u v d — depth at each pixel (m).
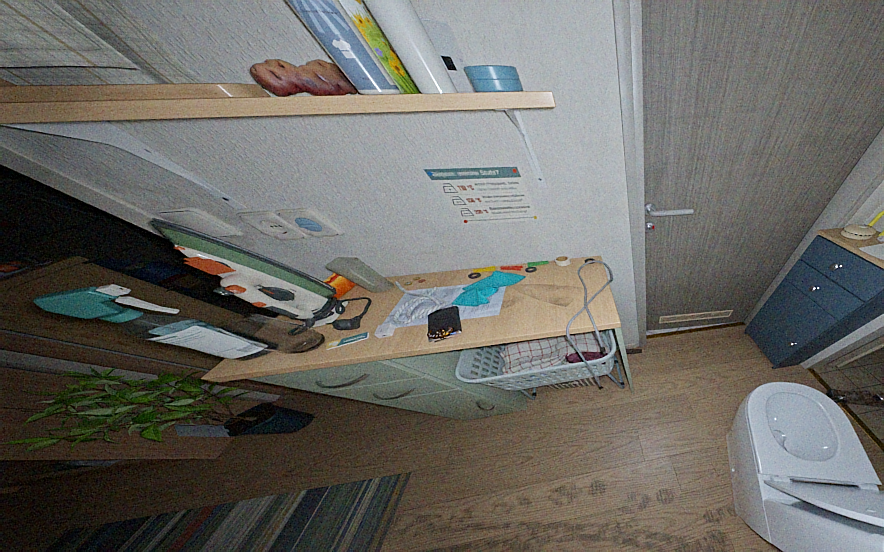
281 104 0.305
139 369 0.969
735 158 0.728
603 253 0.828
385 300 0.655
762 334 1.406
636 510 0.956
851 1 0.487
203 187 0.486
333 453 1.129
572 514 0.950
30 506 1.000
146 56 0.321
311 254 0.649
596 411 1.256
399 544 0.895
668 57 0.525
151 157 0.431
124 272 2.084
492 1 0.360
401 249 0.683
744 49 0.529
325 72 0.351
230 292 0.455
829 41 0.533
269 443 1.167
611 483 1.023
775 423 0.978
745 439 0.839
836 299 0.896
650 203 0.819
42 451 0.803
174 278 2.104
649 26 0.484
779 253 1.128
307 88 0.345
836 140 0.718
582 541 0.893
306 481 1.048
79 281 0.918
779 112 0.639
